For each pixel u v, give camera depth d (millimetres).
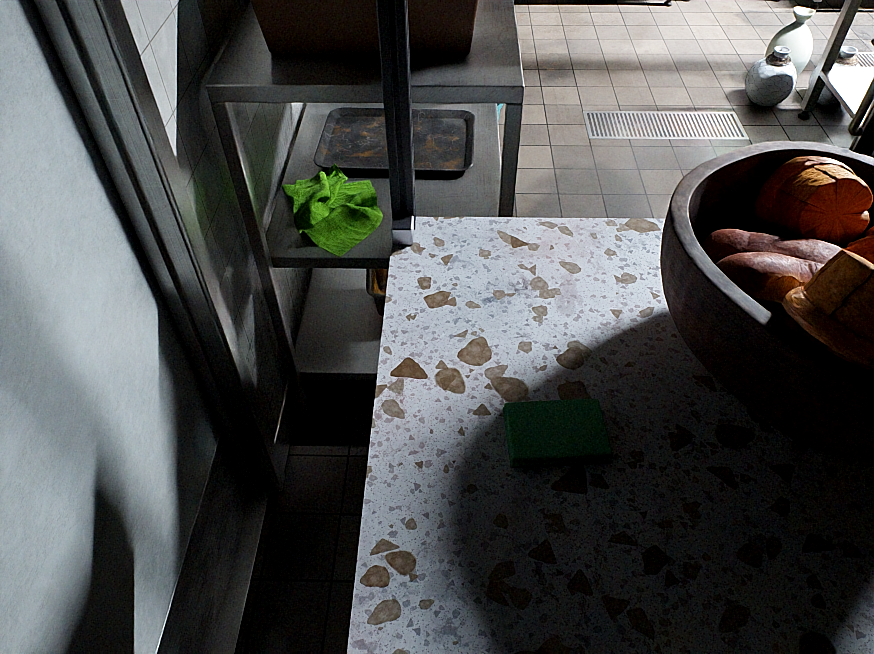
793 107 2658
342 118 1638
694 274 600
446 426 675
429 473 639
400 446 660
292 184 1460
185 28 973
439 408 691
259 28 1142
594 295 801
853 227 694
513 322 772
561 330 763
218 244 1120
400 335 760
